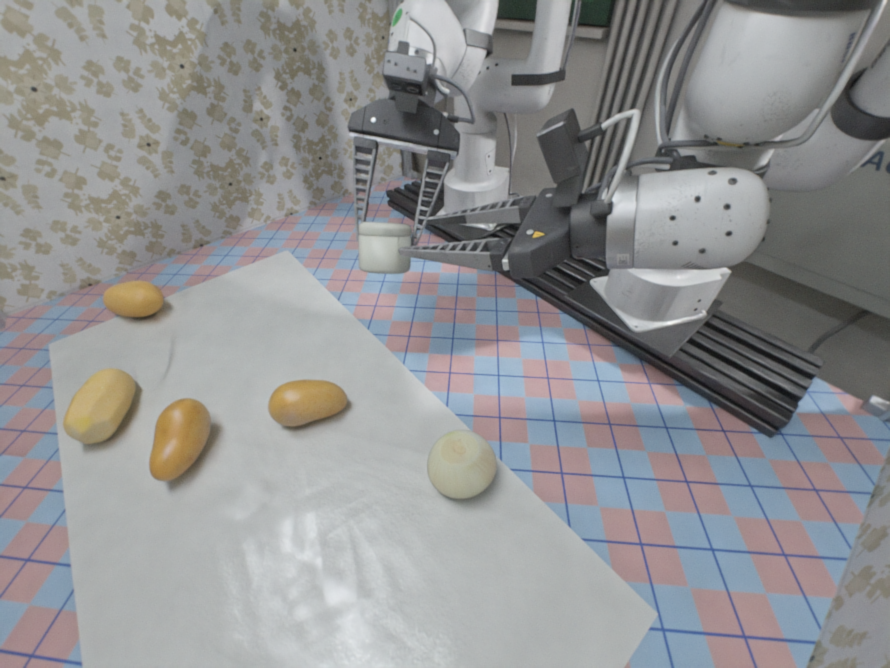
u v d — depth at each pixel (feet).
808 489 1.411
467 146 2.303
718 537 1.304
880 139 1.086
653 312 1.801
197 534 1.349
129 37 1.981
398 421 1.668
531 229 1.068
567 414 1.676
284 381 1.844
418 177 6.746
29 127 1.919
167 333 2.108
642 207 0.926
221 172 2.599
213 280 2.459
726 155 1.021
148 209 2.440
